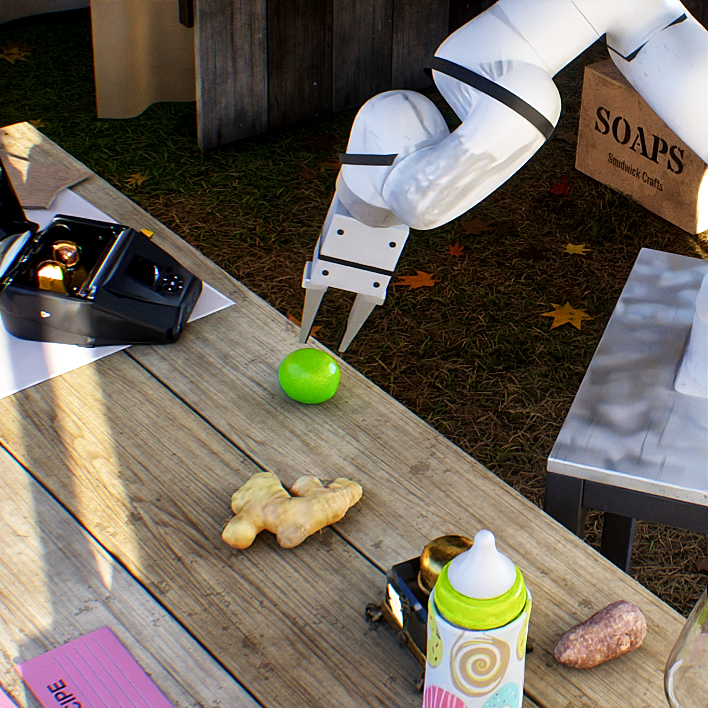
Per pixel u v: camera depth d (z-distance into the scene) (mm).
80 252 1674
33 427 1506
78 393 1558
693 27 1366
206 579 1357
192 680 1259
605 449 1532
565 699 1284
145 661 1270
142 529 1402
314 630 1320
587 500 1527
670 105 1329
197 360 1625
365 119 1351
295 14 3610
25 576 1336
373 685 1275
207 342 1654
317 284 1475
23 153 1954
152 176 3474
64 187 1884
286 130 3733
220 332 1672
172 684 1253
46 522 1396
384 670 1290
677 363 1672
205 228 3304
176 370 1607
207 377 1602
